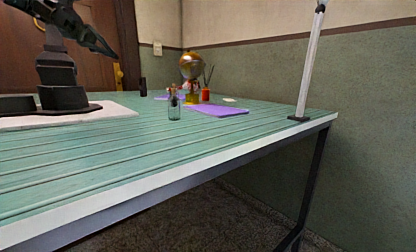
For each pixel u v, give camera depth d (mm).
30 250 213
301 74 1066
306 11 983
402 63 772
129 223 1347
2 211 203
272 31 1138
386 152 865
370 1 803
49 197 225
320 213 1154
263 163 1398
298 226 1083
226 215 1455
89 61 1437
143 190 277
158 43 1656
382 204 918
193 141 424
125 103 894
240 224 1371
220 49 1475
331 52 939
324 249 1177
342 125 969
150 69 1680
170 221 1377
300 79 1075
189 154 356
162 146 390
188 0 1627
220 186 1829
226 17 1368
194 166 334
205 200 1620
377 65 827
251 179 1521
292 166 1227
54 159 319
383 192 905
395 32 769
